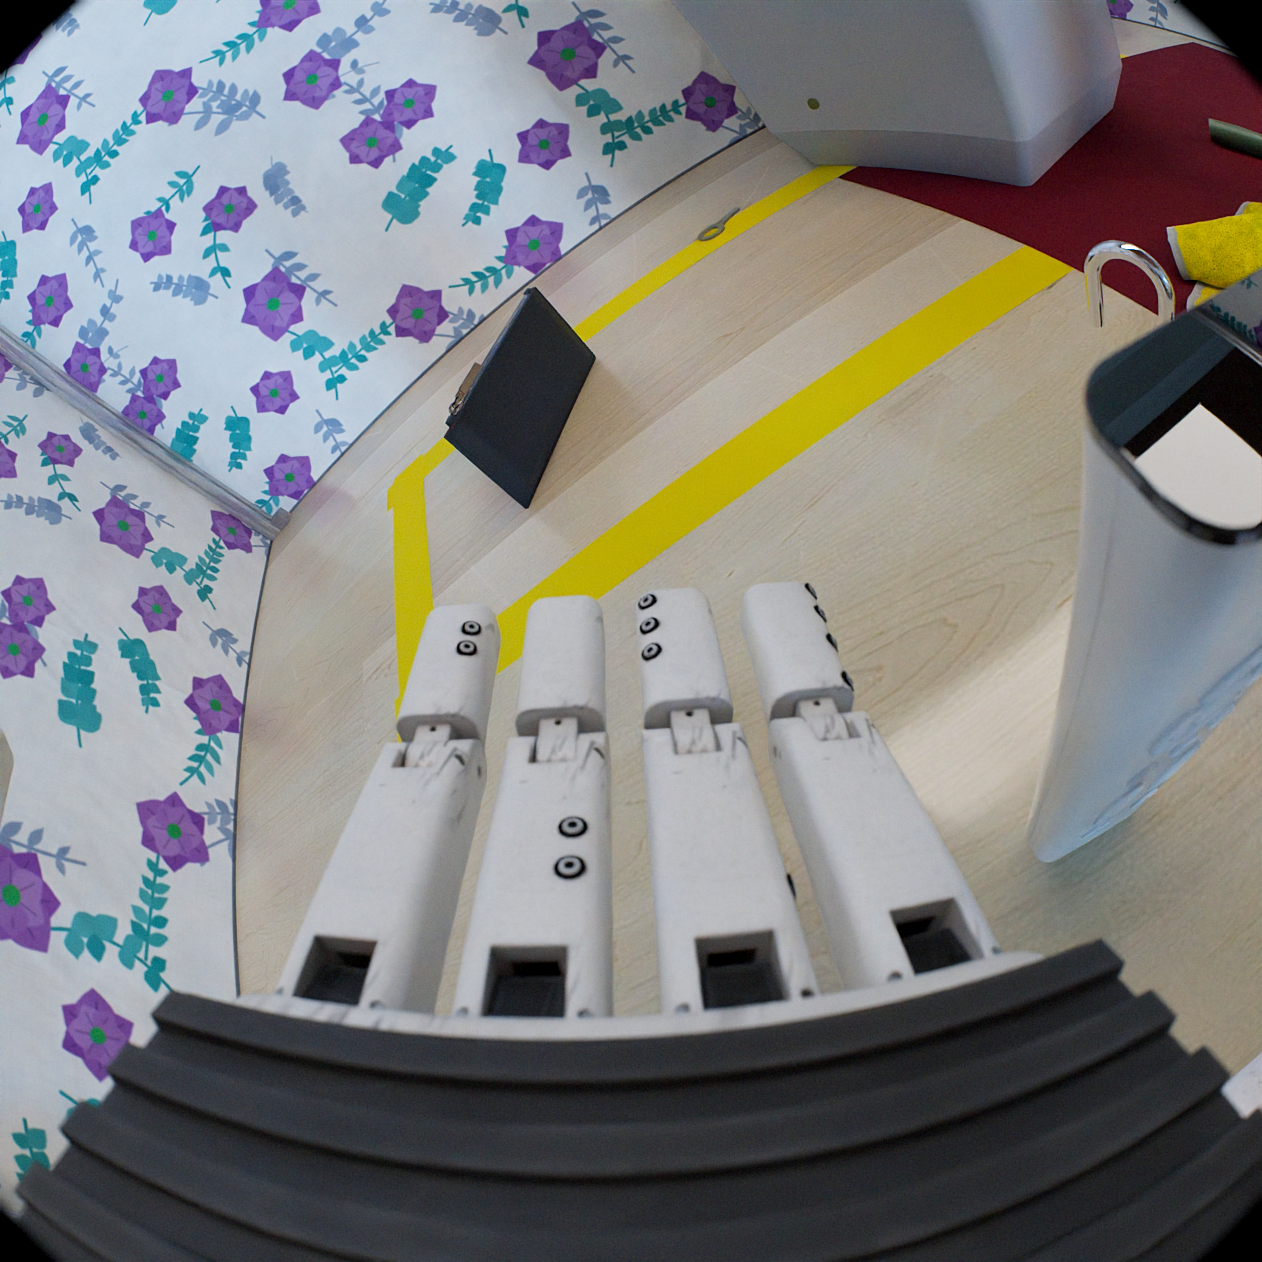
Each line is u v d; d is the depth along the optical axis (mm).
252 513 653
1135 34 258
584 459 369
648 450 339
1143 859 132
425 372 627
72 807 306
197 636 509
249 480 639
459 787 81
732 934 55
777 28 261
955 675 194
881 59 237
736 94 467
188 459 586
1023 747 170
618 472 345
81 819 309
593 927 57
